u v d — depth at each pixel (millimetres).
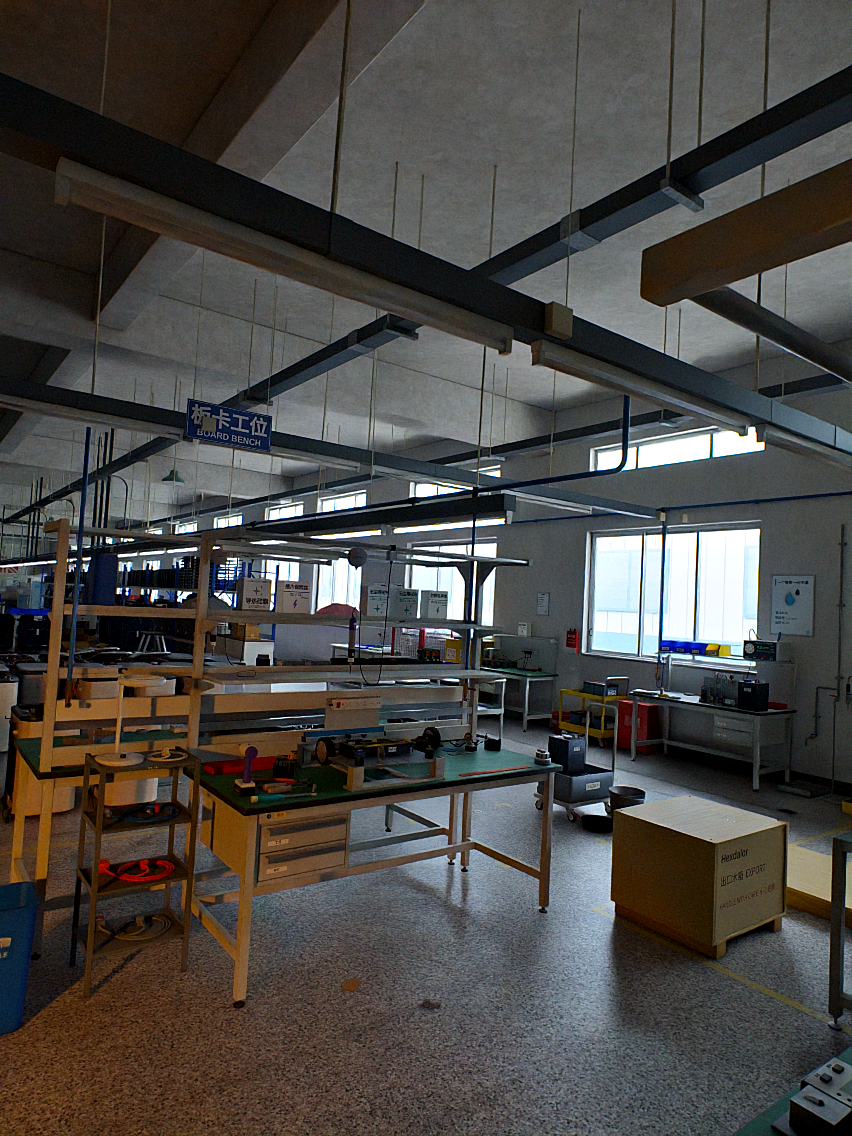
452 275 1971
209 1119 2169
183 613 3413
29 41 3725
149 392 10247
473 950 3323
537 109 4029
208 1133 2112
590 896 4029
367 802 3124
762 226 481
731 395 2825
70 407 4272
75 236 5780
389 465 5623
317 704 3839
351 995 2890
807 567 7164
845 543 6867
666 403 2626
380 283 1859
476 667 4385
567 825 5343
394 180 4780
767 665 7419
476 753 4014
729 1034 2759
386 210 5151
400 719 4764
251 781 2955
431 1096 2322
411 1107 2266
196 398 10432
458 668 4339
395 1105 2272
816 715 6957
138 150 1471
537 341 2235
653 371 2520
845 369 719
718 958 3366
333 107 4102
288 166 4687
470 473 6127
